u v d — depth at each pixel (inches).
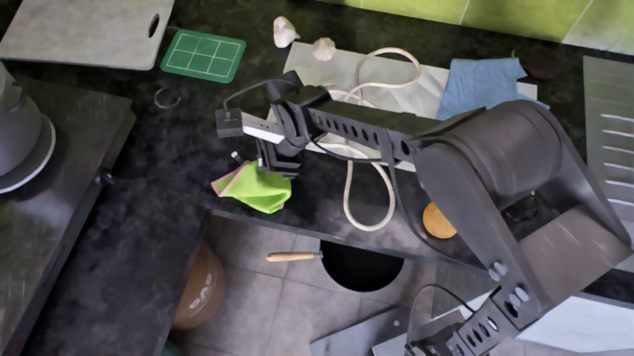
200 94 37.88
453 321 29.83
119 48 39.56
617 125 36.50
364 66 39.25
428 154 11.74
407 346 24.85
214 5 42.53
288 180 33.65
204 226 33.54
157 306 30.06
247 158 35.14
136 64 38.76
